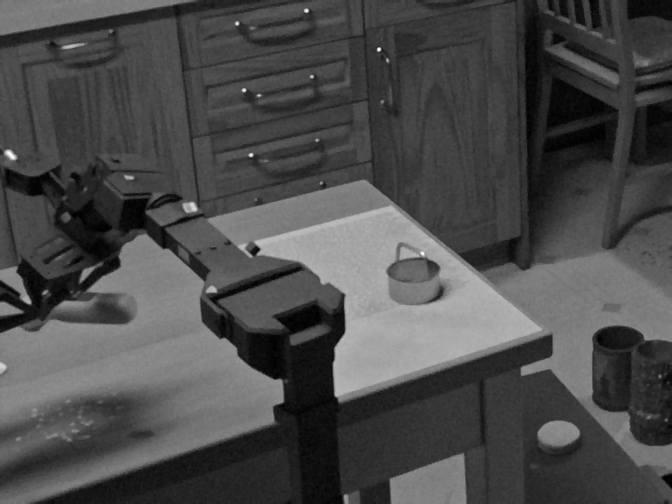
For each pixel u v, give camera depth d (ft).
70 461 5.104
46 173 5.026
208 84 10.386
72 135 9.991
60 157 9.999
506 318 5.967
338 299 4.148
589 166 14.467
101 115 10.050
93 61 9.906
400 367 5.635
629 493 6.942
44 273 4.878
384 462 5.804
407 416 5.785
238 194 10.809
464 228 12.009
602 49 12.467
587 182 14.122
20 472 5.049
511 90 11.782
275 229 6.744
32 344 5.833
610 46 12.337
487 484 6.107
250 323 4.028
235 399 5.449
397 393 5.560
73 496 4.977
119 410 5.392
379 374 5.591
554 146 14.796
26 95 9.731
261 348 4.060
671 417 10.055
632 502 6.879
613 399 10.470
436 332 5.872
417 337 5.839
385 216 6.851
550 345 5.886
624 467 7.132
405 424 5.794
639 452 10.054
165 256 6.513
